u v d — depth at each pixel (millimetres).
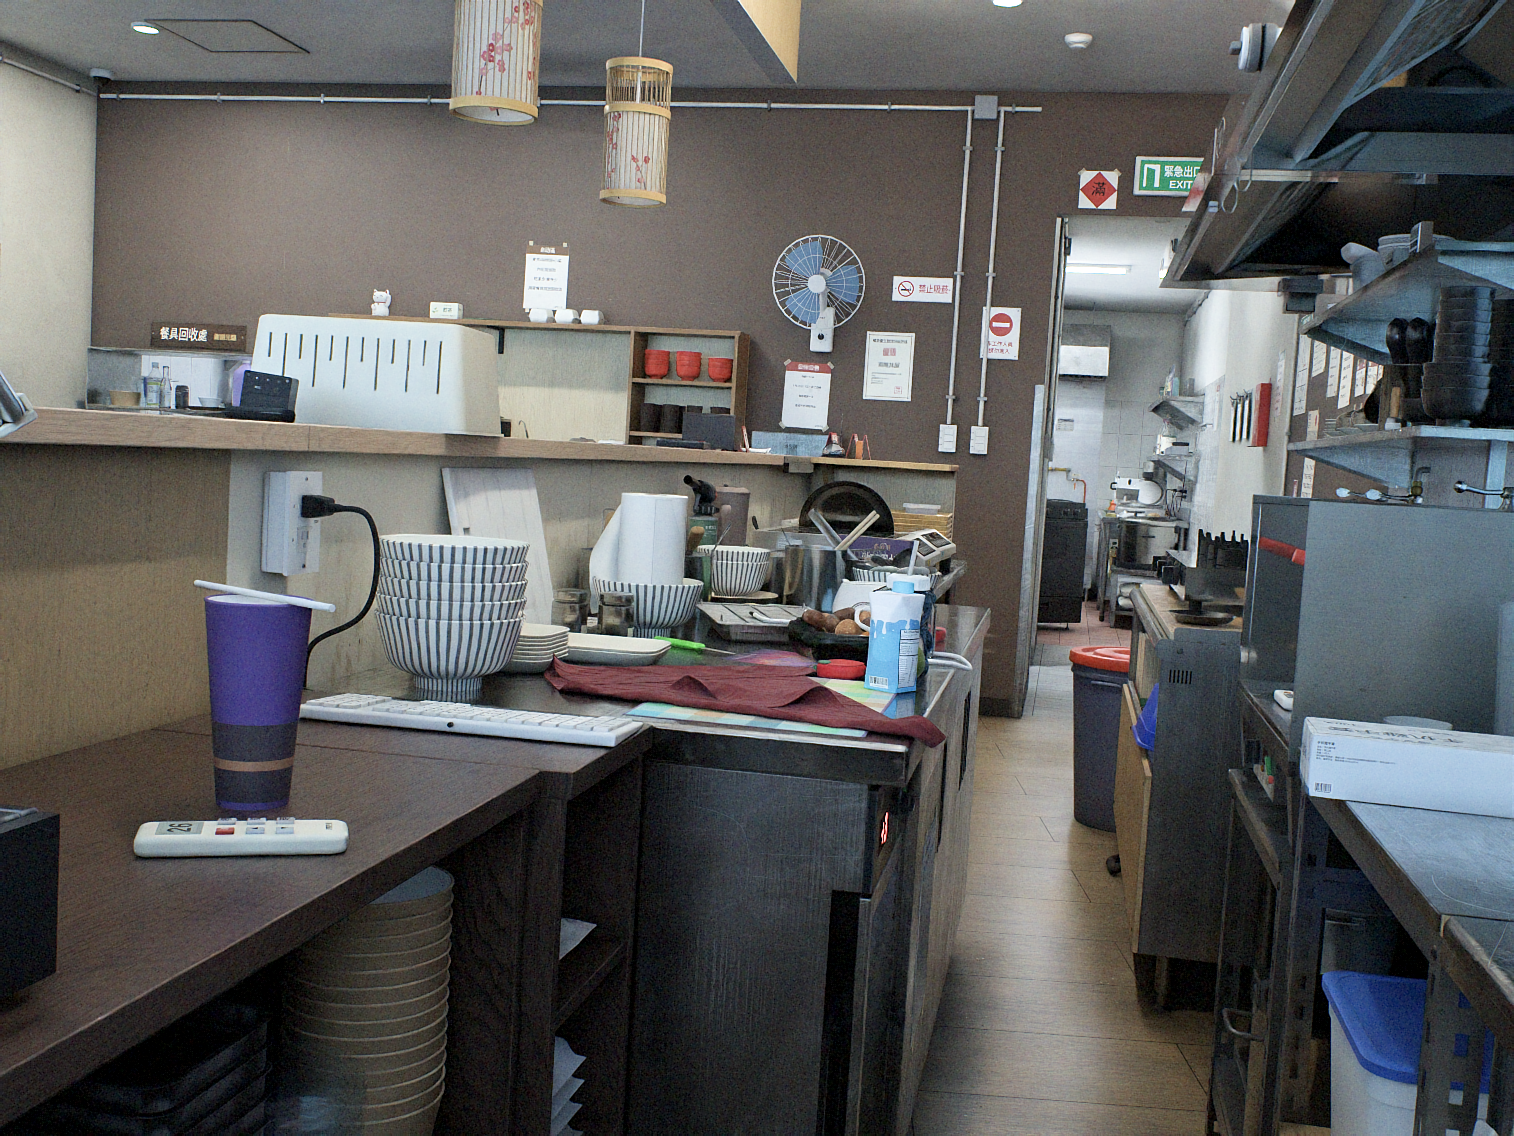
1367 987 1729
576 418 7147
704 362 7009
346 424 2150
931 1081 2753
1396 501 4282
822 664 2189
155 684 1564
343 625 1807
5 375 7057
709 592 2884
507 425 6955
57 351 7404
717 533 3732
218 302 7494
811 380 6932
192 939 926
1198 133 6537
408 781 1381
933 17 5652
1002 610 6824
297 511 1754
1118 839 4059
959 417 6811
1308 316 6186
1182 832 3117
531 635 2031
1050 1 5375
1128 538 11123
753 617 2610
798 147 6882
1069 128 6642
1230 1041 2499
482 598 1847
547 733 1593
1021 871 4231
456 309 7110
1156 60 6052
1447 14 2041
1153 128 6572
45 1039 765
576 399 7141
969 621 3116
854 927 2061
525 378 7185
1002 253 6730
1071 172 6651
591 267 7107
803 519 4422
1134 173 6599
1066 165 6654
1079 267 10736
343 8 6004
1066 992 3267
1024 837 4626
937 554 4241
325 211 7354
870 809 1710
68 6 6217
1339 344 4289
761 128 6910
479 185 7192
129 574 1506
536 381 7175
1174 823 3119
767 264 6942
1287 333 6808
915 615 2083
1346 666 1863
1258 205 3124
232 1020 1096
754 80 6765
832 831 1721
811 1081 1743
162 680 1575
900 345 6839
